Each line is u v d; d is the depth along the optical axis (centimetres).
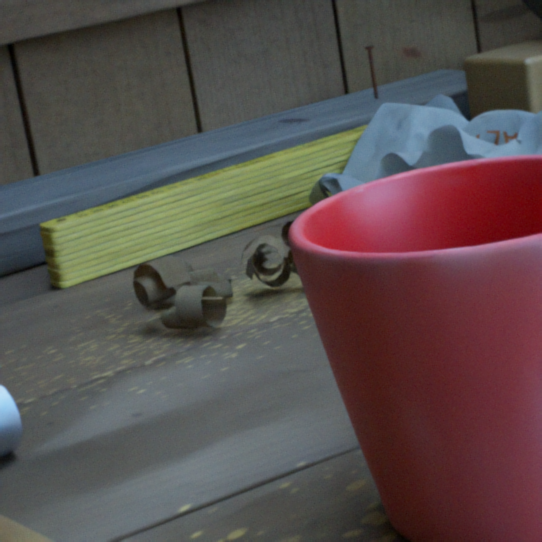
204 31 101.2
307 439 54.8
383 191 48.8
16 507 53.1
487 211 49.2
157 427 58.5
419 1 109.4
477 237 49.4
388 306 40.8
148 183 89.6
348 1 106.5
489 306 40.0
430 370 41.2
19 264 86.2
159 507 51.1
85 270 81.7
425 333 40.7
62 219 81.5
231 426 57.3
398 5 108.6
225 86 102.6
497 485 42.3
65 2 91.3
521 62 92.9
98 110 98.3
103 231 82.0
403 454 43.2
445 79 105.3
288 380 61.2
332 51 106.3
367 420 43.8
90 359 68.2
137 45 99.0
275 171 88.2
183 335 69.4
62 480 54.9
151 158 94.7
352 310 41.8
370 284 40.9
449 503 43.1
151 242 83.9
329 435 54.8
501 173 48.9
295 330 67.4
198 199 85.4
